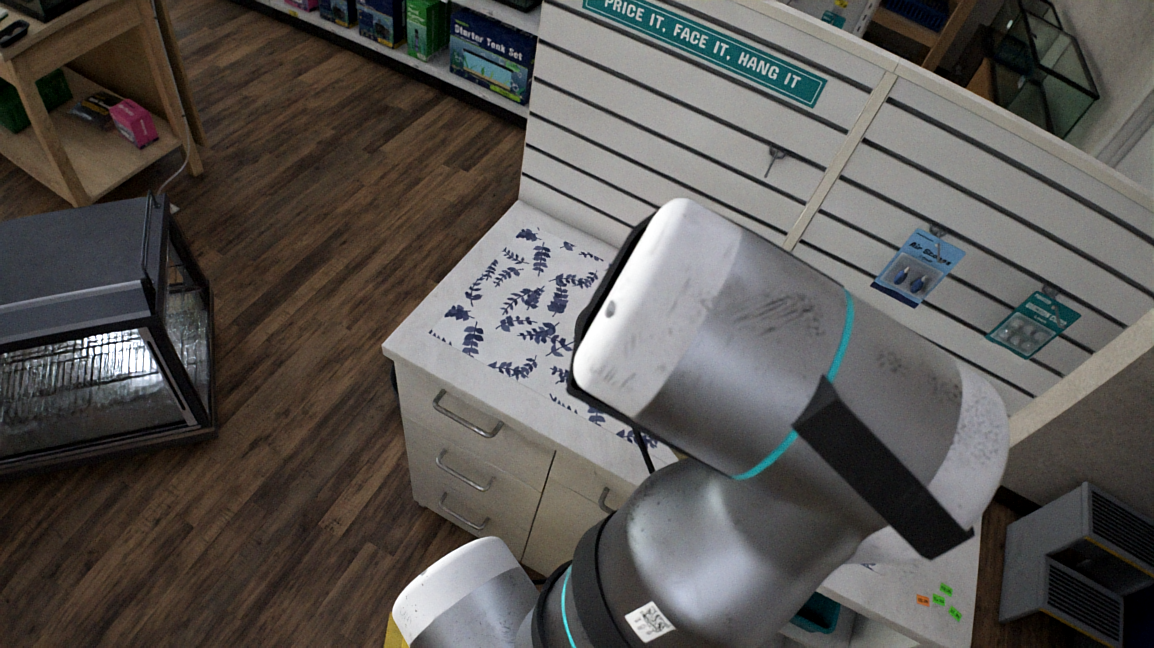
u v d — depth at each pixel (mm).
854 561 280
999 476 230
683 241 230
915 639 947
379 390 1988
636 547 295
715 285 226
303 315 2101
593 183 1232
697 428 240
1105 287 895
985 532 2114
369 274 2267
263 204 2372
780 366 224
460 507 1562
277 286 2151
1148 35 2123
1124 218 813
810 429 225
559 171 1250
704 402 231
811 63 898
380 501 1771
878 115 893
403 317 2181
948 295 1044
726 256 233
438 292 1156
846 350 229
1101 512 1765
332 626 1540
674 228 232
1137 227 811
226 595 1523
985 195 897
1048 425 1863
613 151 1172
